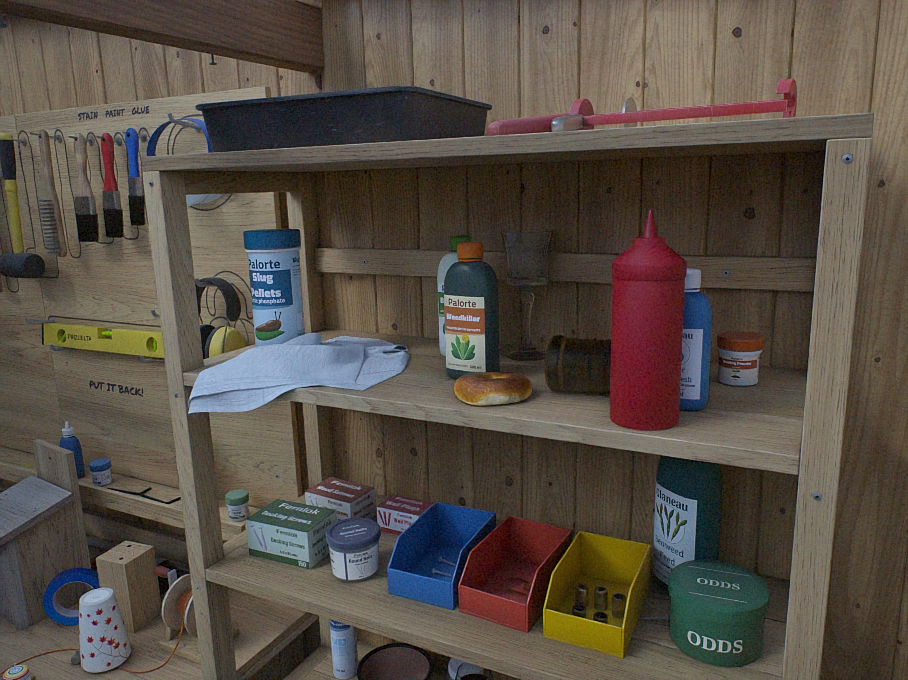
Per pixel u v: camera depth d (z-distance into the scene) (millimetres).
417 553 1147
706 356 827
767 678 872
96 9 878
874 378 977
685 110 849
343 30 1248
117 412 1702
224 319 1475
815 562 712
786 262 976
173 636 1413
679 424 799
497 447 1277
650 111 871
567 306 1161
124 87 1523
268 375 1018
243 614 1513
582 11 1056
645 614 1007
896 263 937
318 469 1423
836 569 1051
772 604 1022
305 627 1517
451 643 954
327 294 1383
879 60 901
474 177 1190
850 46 912
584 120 920
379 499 1400
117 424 1712
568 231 1134
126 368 1653
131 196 1463
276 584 1108
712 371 1014
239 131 982
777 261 981
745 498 1091
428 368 1073
